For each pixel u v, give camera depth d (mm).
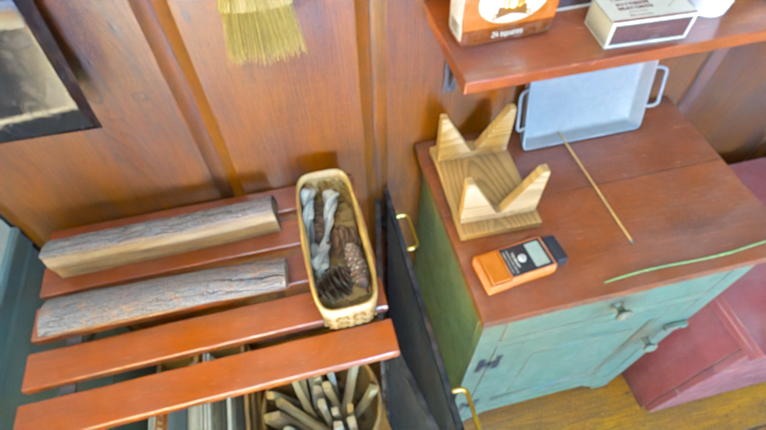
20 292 897
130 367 794
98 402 758
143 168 878
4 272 864
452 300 1030
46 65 632
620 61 664
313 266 827
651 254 834
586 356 1183
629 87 977
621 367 1384
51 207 901
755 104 1184
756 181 1261
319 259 830
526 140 989
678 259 828
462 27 646
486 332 857
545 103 954
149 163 872
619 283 803
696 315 1187
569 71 656
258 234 930
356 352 799
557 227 869
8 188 843
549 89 936
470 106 952
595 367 1342
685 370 1266
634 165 952
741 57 1032
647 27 651
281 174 978
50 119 679
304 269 891
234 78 773
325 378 1536
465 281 821
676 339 1275
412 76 857
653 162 956
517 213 865
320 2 706
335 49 775
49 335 793
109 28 665
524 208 857
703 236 855
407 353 1301
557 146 984
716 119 1195
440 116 861
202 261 903
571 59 654
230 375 779
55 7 628
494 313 773
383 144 985
